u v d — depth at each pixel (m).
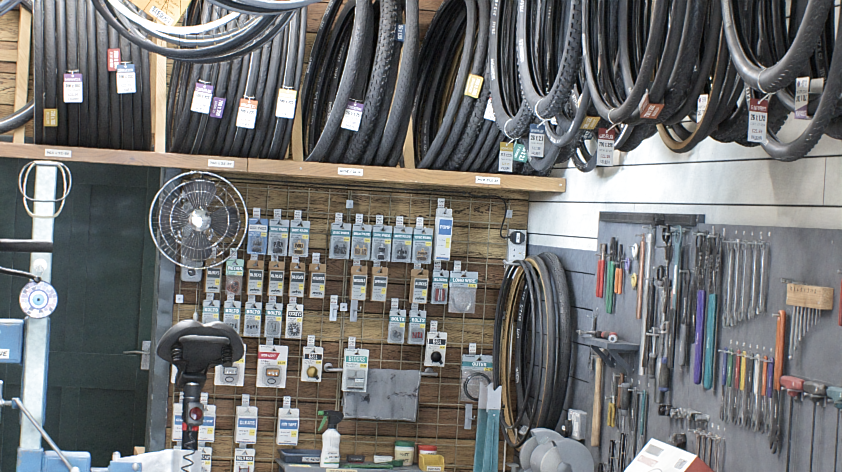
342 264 7.722
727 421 5.455
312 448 7.715
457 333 7.808
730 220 5.629
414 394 7.662
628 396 6.347
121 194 10.970
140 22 5.931
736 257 5.452
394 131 7.094
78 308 10.940
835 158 4.928
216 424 7.648
